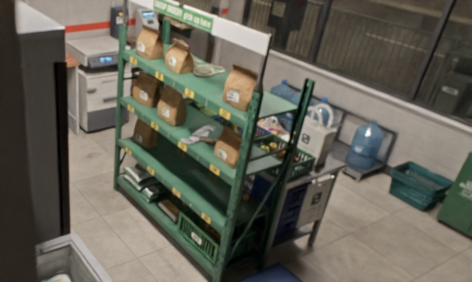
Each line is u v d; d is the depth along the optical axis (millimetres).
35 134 2206
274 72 5791
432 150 4373
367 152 4621
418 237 3973
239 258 3426
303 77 5434
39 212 2456
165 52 3360
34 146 2237
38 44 1991
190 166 3740
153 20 5459
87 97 5051
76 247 2442
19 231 790
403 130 4565
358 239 3920
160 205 3867
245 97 2710
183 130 3397
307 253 3745
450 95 5527
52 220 2531
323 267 3614
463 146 4134
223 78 3212
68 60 4844
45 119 2193
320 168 3328
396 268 3636
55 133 2261
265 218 3615
